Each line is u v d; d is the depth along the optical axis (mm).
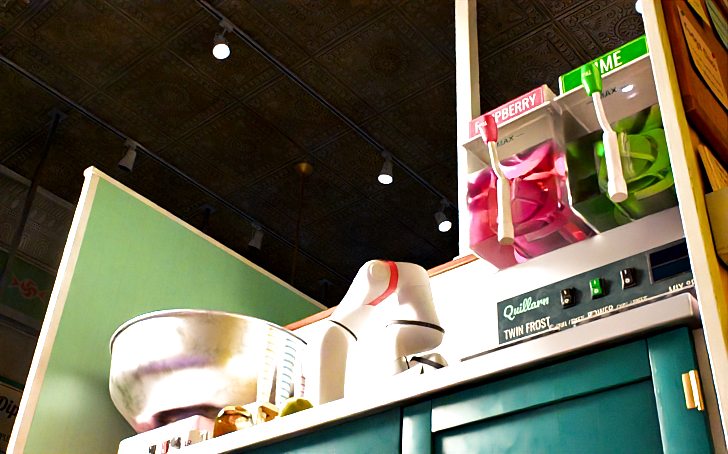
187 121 5577
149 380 2044
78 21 4928
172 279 2673
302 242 6651
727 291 1138
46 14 4898
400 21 4799
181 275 2708
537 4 4652
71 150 5883
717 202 1178
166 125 5620
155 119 5578
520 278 1604
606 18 4705
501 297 1613
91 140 5785
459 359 1436
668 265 1406
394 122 5479
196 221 6496
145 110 5512
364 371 2437
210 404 2031
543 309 1535
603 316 1287
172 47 5052
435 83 5177
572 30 4786
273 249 6753
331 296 7297
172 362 2019
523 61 4994
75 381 2292
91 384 2326
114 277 2506
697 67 1381
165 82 5294
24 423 2144
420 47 4948
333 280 7084
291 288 3088
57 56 5163
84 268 2437
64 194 6304
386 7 4723
